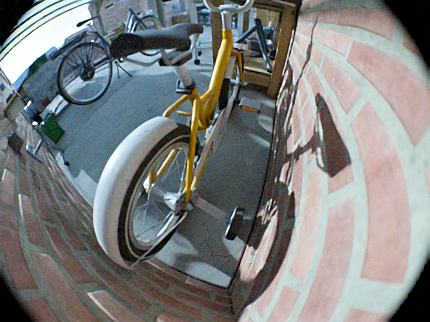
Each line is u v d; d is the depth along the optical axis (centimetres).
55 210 21.8
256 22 58.3
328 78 16.3
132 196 18.2
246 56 87.1
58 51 36.1
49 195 24.3
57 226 17.1
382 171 5.0
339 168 12.1
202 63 127.2
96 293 9.6
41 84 57.2
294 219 20.7
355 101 9.6
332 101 15.8
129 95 102.0
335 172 12.8
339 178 11.7
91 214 44.9
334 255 7.6
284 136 45.7
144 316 11.0
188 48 155.3
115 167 15.7
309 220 15.4
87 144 75.2
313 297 6.5
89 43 62.9
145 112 85.2
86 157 69.0
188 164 30.1
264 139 68.4
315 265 9.9
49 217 16.2
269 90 84.0
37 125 30.1
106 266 19.8
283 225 23.9
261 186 55.8
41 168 32.6
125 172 15.8
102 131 80.2
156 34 9.3
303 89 31.1
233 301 25.6
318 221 13.5
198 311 18.1
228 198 54.0
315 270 9.3
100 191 14.8
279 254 19.3
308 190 18.9
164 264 41.8
